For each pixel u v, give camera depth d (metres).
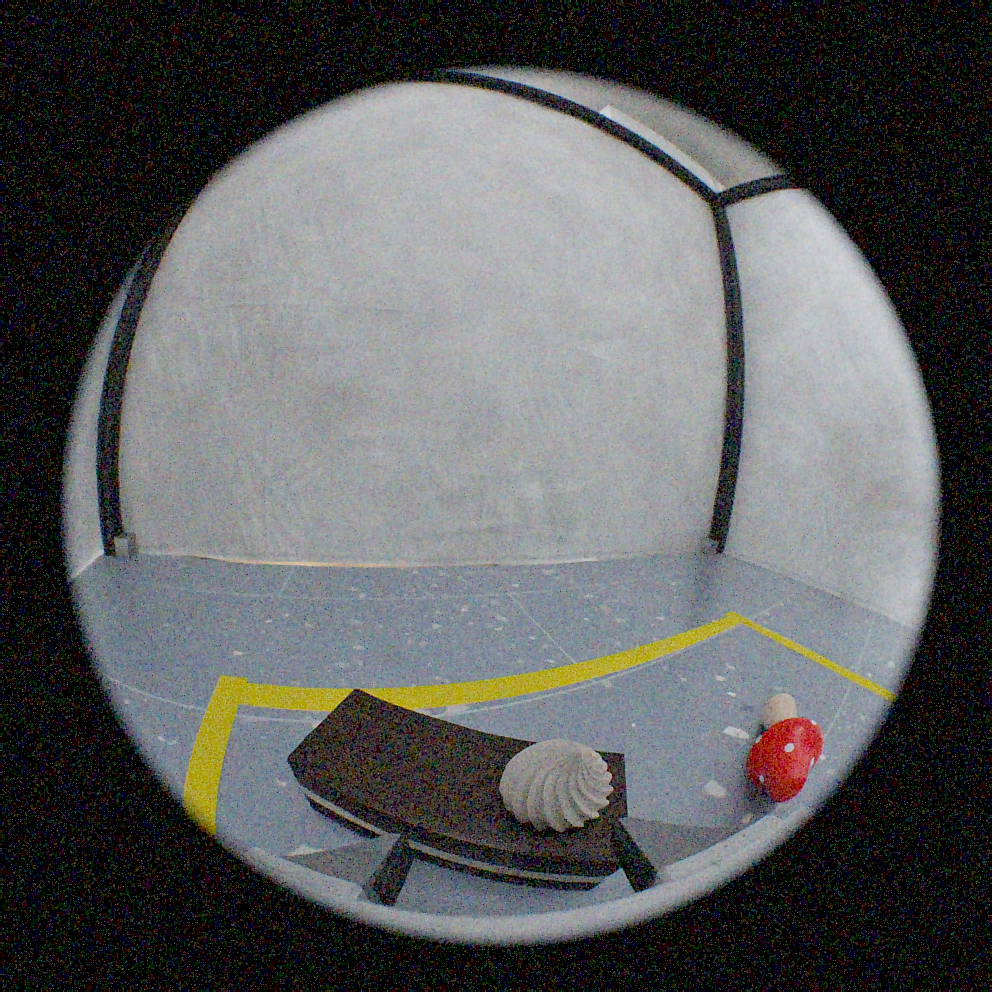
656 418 0.497
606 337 0.439
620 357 0.453
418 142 0.262
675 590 0.389
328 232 0.271
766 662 0.213
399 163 0.268
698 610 0.329
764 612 0.316
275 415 0.304
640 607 0.336
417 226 0.307
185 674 0.125
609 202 0.391
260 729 0.116
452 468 0.390
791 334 0.419
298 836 0.066
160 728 0.076
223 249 0.219
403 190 0.285
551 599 0.345
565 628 0.285
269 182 0.205
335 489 0.349
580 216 0.377
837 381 0.347
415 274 0.324
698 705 0.174
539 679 0.209
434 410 0.368
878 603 0.267
